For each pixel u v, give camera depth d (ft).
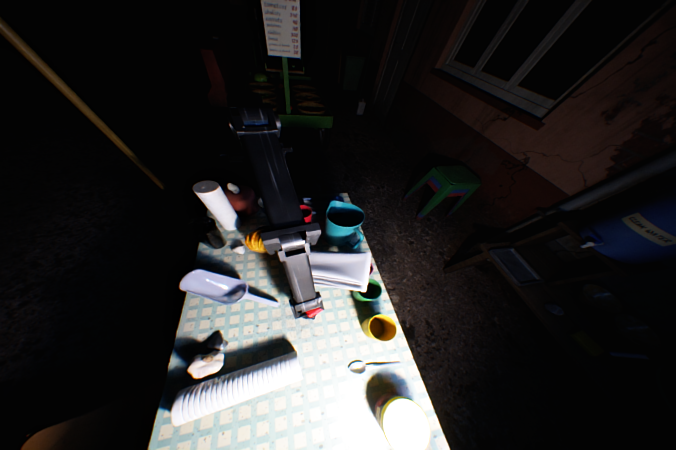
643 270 2.581
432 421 1.504
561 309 2.986
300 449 1.341
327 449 1.354
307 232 0.956
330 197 2.942
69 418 1.910
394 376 1.660
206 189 1.811
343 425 1.438
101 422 1.888
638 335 2.847
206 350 1.637
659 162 2.597
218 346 1.601
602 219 2.734
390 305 2.048
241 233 2.429
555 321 2.944
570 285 3.395
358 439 1.400
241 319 1.815
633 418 2.282
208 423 1.373
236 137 1.098
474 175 5.037
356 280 1.727
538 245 3.939
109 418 1.910
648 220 2.278
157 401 2.164
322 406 1.492
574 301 3.200
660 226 2.201
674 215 2.111
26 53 2.100
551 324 2.907
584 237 2.826
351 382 1.604
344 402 1.520
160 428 1.334
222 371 1.561
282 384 1.422
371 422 1.464
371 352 1.756
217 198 1.899
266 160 0.953
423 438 1.274
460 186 4.830
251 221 2.568
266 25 3.671
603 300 3.157
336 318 1.909
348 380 1.610
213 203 1.926
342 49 10.496
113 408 1.955
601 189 3.105
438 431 1.472
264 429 1.383
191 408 1.269
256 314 1.856
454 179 4.812
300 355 1.685
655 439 2.181
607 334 2.900
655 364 2.698
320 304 1.623
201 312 1.817
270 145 0.966
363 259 1.810
